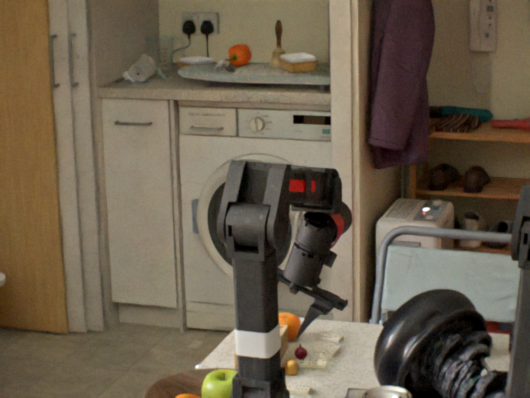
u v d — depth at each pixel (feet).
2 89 14.297
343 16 12.785
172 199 14.491
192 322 14.912
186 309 14.896
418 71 13.196
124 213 14.710
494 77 14.875
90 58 14.267
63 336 14.816
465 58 14.929
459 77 15.007
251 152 14.151
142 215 14.643
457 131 14.212
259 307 5.787
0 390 13.252
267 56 15.691
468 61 14.926
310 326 8.076
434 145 15.307
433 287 9.259
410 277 9.333
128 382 13.449
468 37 14.856
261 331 5.819
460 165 15.266
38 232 14.603
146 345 14.521
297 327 7.788
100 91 14.346
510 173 15.096
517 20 14.624
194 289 14.789
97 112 14.405
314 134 13.856
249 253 5.709
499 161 15.103
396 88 13.120
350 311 13.545
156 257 14.719
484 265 9.148
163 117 14.261
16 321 15.005
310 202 6.385
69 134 14.276
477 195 14.303
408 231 9.440
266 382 5.874
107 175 14.659
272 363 5.894
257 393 5.927
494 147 15.081
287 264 6.614
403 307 6.587
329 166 13.906
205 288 14.741
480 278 9.144
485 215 15.318
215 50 15.884
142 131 14.384
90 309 14.866
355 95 13.003
